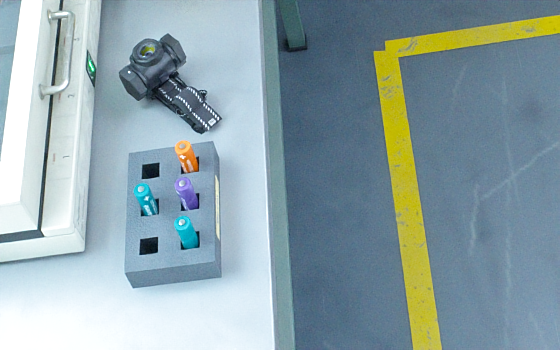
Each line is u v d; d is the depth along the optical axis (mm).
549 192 2139
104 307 1232
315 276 2119
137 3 1497
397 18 2459
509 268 2060
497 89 2302
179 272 1217
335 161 2265
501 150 2214
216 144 1337
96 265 1266
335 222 2181
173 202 1256
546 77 2299
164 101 1374
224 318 1200
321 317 2067
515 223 2113
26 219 1211
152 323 1210
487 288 2044
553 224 2097
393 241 2135
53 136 1304
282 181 2034
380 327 2035
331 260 2134
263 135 1334
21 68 1295
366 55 2412
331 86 2378
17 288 1265
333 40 2452
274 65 2197
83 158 1313
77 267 1268
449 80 2336
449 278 2069
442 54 2379
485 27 2402
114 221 1297
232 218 1272
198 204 1253
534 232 2095
